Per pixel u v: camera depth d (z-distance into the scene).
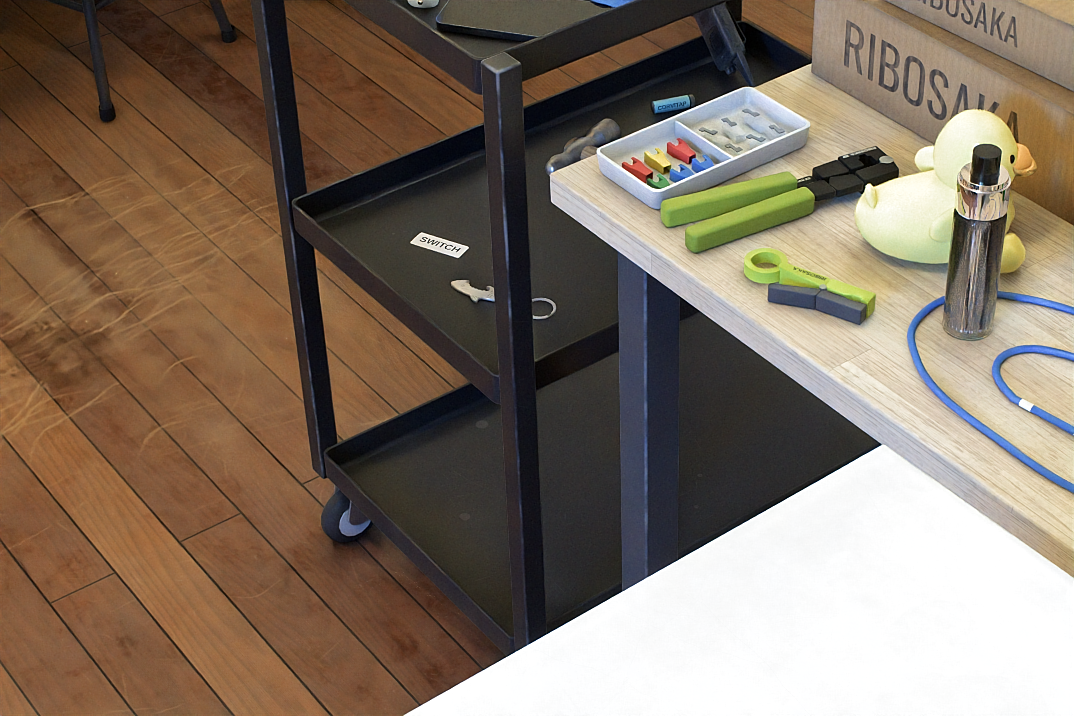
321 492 2.568
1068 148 1.638
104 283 2.936
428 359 2.772
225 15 3.448
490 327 2.067
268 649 2.358
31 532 2.528
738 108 1.817
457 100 3.300
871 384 1.517
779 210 1.671
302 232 2.199
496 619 2.231
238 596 2.428
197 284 2.927
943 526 0.906
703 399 2.514
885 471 0.936
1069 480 1.427
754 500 2.367
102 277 2.948
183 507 2.555
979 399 1.500
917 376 1.523
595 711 0.828
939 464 1.459
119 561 2.482
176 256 2.983
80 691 2.317
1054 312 1.579
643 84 2.425
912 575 0.883
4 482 2.603
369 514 2.357
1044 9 1.634
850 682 0.836
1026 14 1.647
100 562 2.482
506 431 1.974
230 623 2.393
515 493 2.011
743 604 0.873
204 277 2.940
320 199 2.220
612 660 0.850
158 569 2.469
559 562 2.298
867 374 1.527
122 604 2.424
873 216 1.611
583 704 0.831
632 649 0.854
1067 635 0.852
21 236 3.037
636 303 1.801
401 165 2.265
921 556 0.892
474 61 1.748
